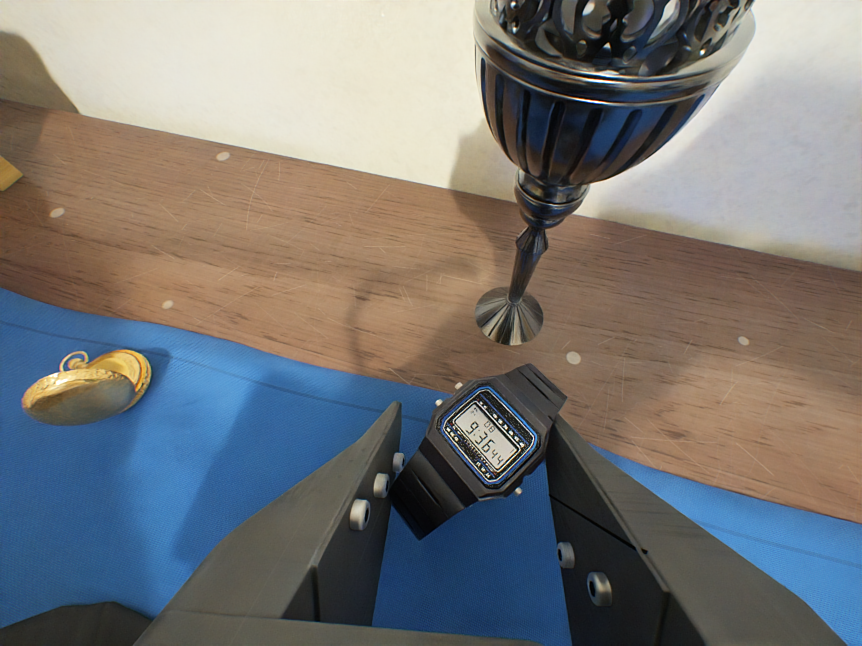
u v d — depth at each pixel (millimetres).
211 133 304
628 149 80
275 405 175
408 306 202
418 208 238
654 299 202
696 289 204
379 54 210
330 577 69
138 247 225
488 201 240
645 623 64
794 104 173
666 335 191
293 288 209
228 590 57
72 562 145
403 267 215
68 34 262
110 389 152
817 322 193
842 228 216
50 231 233
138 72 272
